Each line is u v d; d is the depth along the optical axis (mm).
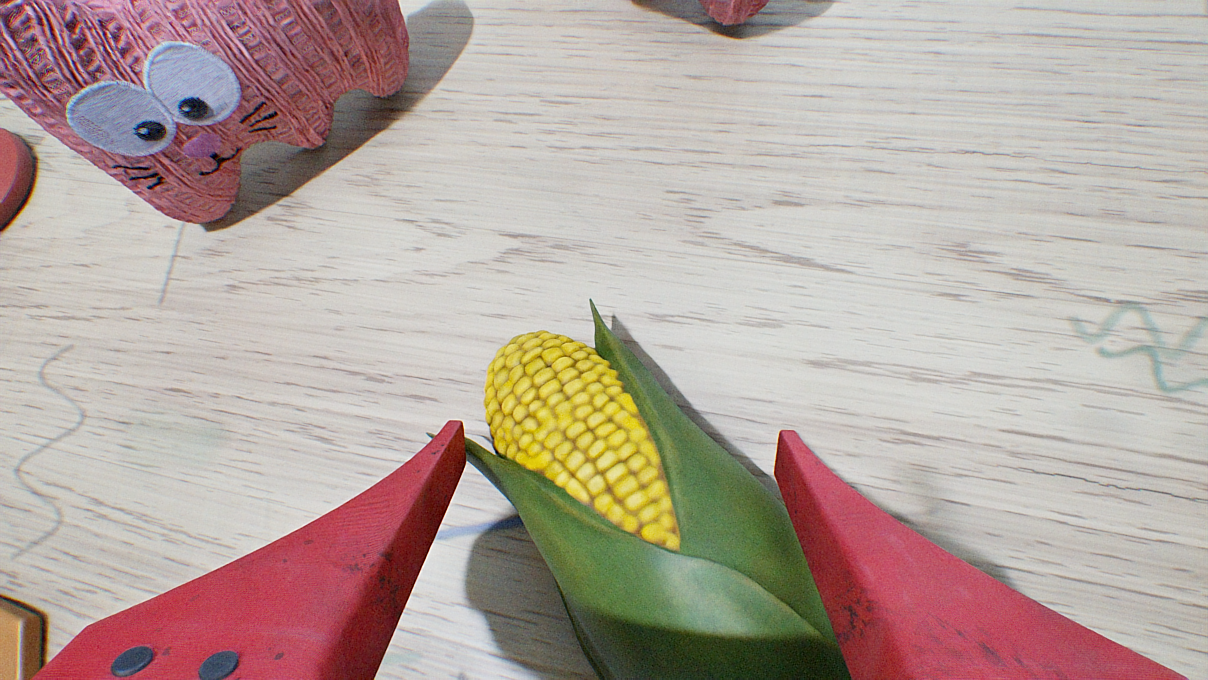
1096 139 198
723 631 120
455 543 197
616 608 130
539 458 146
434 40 254
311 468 212
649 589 126
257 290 235
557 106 235
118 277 248
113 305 245
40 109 175
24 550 222
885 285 196
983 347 186
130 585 211
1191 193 188
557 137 231
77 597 213
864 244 201
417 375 214
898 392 187
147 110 185
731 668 119
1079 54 206
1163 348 178
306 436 215
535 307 214
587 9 245
